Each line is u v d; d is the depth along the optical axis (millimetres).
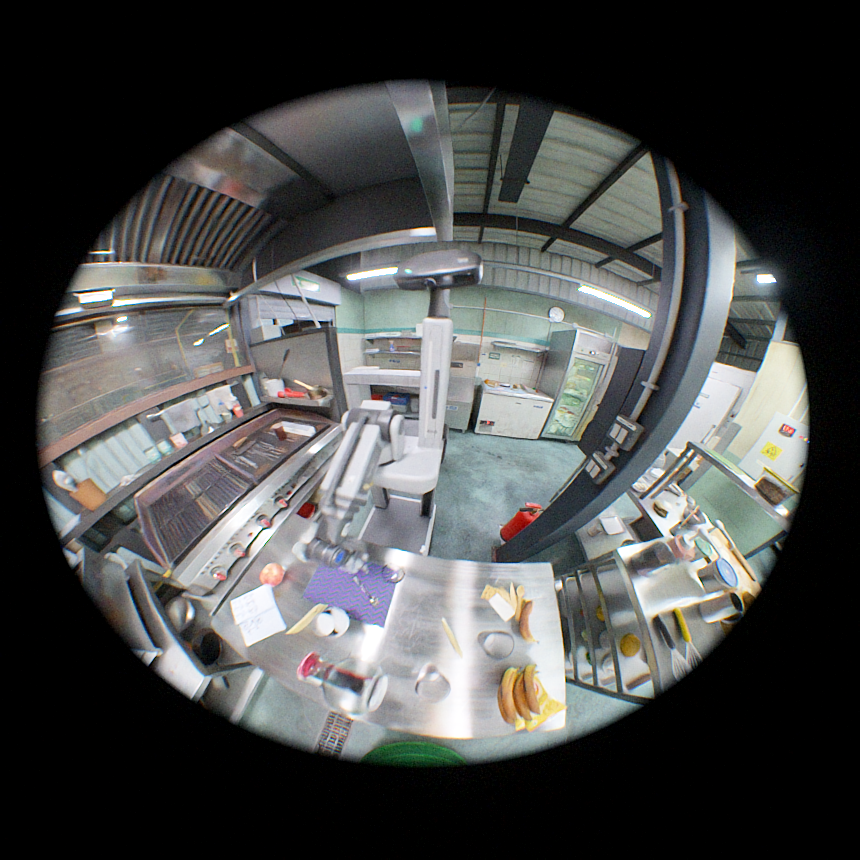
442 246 1734
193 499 382
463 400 2340
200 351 1448
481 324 2341
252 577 319
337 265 1611
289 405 1235
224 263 368
